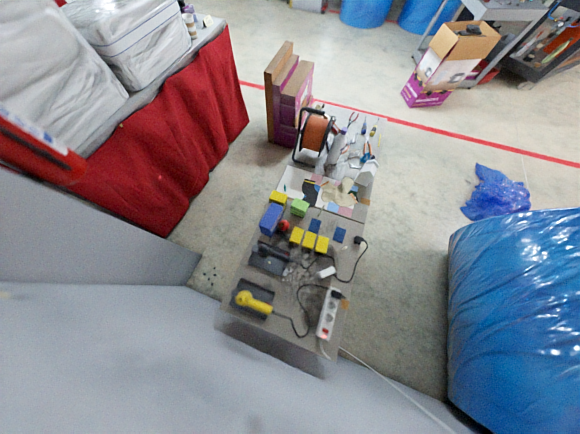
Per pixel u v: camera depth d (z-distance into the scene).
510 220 1.049
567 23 2.033
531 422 0.717
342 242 0.924
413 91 2.324
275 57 1.552
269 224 0.830
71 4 0.895
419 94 2.249
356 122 1.284
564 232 0.873
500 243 1.044
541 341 0.779
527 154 2.096
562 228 0.884
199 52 1.280
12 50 0.626
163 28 1.049
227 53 1.514
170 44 1.106
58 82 0.752
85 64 0.809
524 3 1.883
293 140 2.001
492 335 0.918
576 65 2.577
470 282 1.115
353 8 3.128
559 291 0.802
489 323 0.944
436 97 2.317
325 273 0.786
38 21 0.657
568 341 0.729
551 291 0.818
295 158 1.152
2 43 0.605
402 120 2.323
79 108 0.835
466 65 1.988
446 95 2.306
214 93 1.566
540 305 0.823
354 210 1.004
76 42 0.763
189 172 1.557
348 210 1.002
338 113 1.322
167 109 1.182
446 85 2.180
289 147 2.121
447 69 2.005
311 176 1.094
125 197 1.109
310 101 2.006
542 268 0.870
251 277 0.860
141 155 1.144
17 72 0.649
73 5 0.892
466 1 2.049
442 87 2.198
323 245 0.899
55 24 0.695
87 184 0.914
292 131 1.894
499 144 2.158
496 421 0.797
